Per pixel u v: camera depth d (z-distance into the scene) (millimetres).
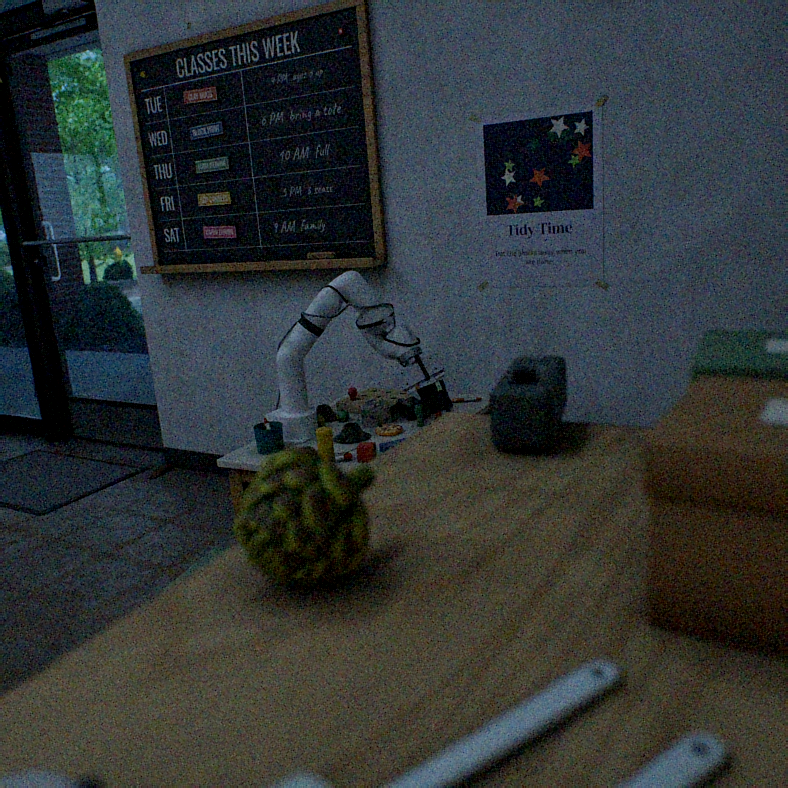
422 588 494
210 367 3254
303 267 2730
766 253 2045
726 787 310
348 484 485
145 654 441
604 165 2206
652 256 2201
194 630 463
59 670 430
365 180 2611
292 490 481
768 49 1926
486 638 431
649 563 421
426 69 2414
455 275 2544
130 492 3244
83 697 404
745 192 2035
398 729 361
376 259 2649
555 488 647
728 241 2086
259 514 478
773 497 370
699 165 2076
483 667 404
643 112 2116
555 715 352
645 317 2255
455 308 2575
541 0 2182
